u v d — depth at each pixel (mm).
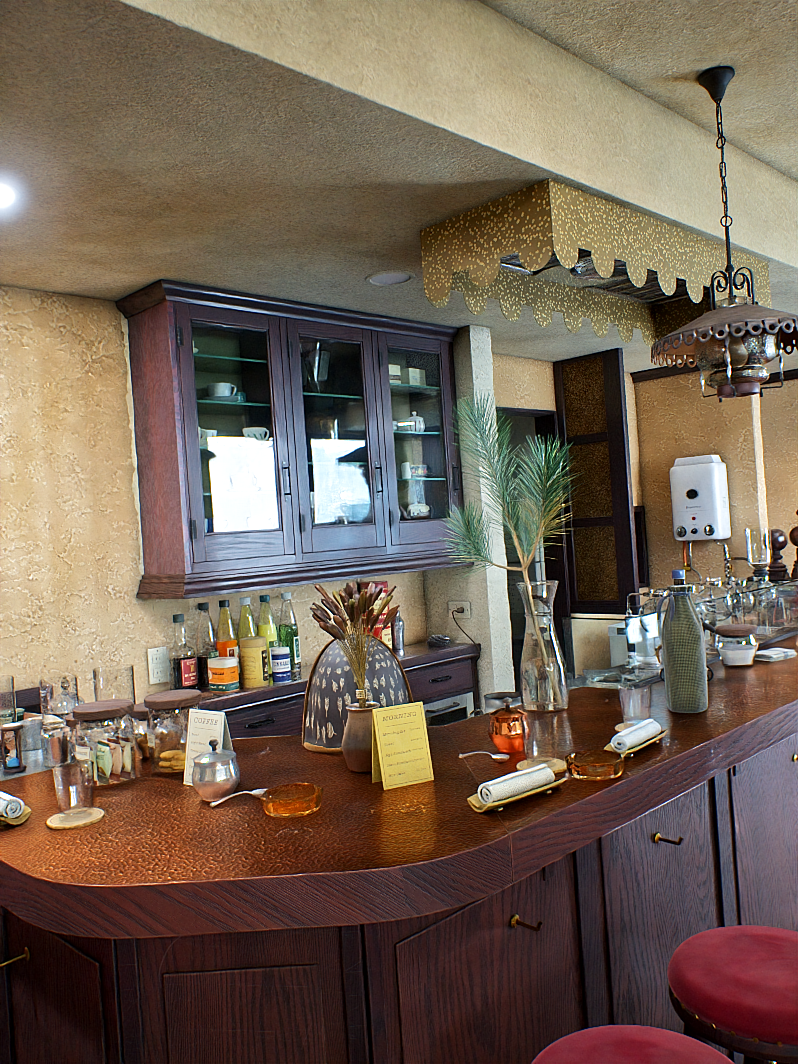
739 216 2834
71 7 1349
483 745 1749
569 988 1677
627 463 4432
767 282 3035
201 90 1624
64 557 2813
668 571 5188
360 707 1639
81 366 2882
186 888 1152
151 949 1337
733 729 1740
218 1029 1328
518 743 1677
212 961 1335
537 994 1609
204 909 1151
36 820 1460
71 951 1445
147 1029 1336
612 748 1614
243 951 1335
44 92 1593
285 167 1989
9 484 2705
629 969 1823
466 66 1910
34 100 1619
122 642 2939
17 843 1351
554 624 4764
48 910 1194
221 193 2113
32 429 2763
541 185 2172
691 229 2632
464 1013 1472
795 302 3696
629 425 5232
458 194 2224
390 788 1502
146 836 1342
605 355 4483
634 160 2389
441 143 1920
